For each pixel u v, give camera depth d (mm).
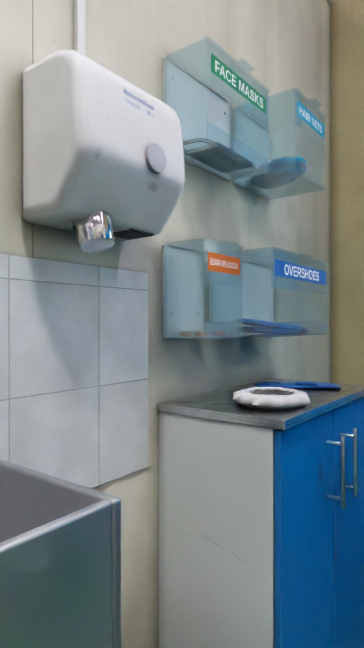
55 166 718
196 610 1015
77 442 883
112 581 434
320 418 1064
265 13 1518
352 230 1948
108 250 955
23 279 790
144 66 1045
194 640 1018
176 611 1048
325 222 1955
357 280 1935
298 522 963
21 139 793
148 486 1053
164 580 1070
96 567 416
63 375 857
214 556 986
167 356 1109
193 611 1019
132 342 1005
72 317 874
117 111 748
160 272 1088
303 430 985
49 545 375
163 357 1097
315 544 1038
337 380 1986
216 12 1283
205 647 1000
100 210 780
